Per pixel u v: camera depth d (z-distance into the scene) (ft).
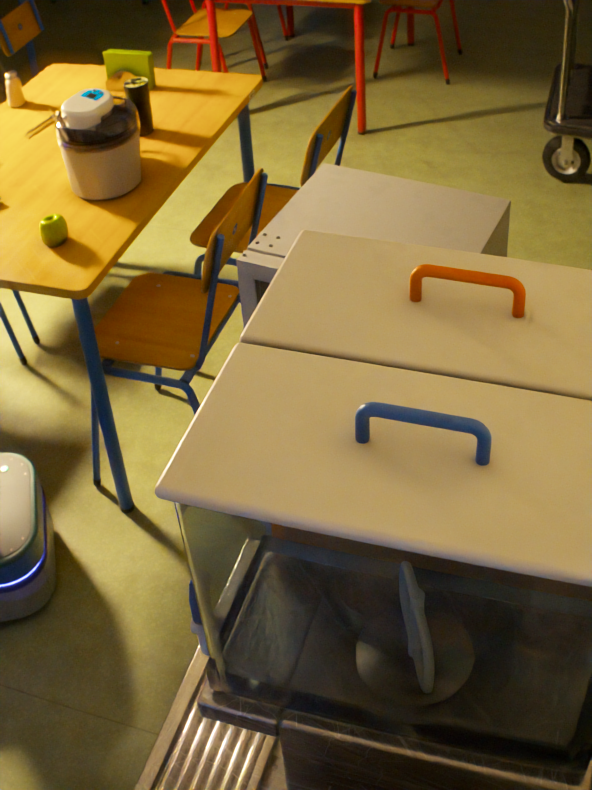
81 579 8.523
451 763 2.967
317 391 2.828
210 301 7.766
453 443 2.644
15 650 7.973
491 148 14.004
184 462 2.641
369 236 7.104
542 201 12.849
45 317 11.452
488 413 2.724
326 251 3.362
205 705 3.172
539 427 2.672
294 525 2.488
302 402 2.796
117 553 8.732
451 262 3.279
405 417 2.558
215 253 7.460
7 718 7.480
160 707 7.533
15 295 10.673
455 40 17.167
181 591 8.387
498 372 2.851
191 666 4.623
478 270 3.238
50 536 8.518
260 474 2.594
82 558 8.703
